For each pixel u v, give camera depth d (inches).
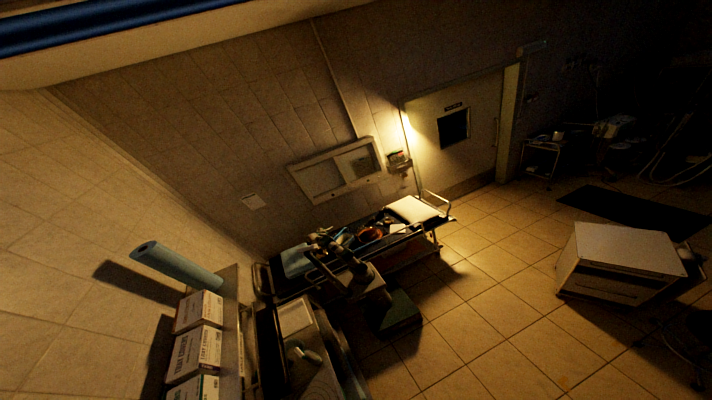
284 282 83.07
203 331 37.33
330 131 79.12
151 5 21.17
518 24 83.33
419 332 82.65
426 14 69.66
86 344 29.70
